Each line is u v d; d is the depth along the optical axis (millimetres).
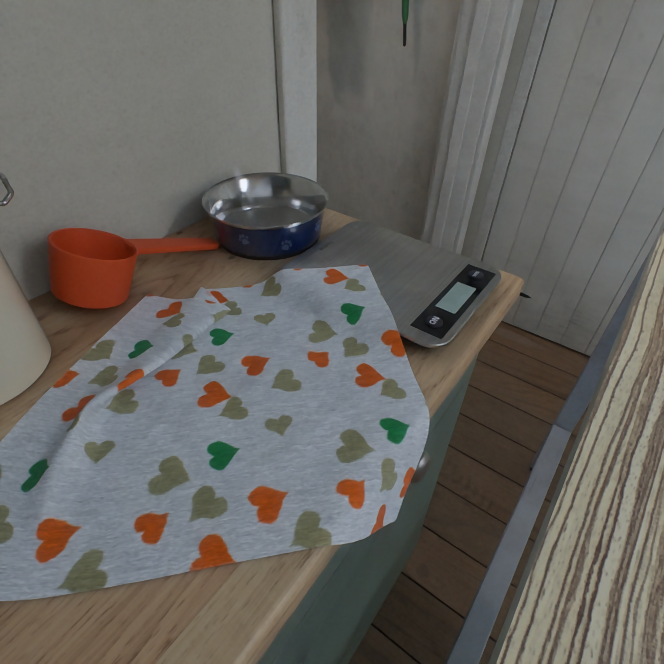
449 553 1134
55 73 427
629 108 1227
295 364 424
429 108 1538
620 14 1143
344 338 451
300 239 555
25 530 302
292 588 282
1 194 431
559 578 289
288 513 316
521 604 277
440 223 1626
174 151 561
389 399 396
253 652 260
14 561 288
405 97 1567
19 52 399
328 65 1675
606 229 1414
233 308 486
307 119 712
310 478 336
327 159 1901
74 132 460
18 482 328
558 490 352
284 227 529
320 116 1811
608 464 353
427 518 1200
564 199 1440
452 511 1217
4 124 411
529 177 1467
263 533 305
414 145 1639
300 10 613
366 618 823
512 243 1618
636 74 1183
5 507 314
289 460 347
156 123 527
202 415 377
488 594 861
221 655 255
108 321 467
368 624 889
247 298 499
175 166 571
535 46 1275
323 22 1602
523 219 1549
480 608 843
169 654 254
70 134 458
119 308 483
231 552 295
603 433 375
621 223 1381
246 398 391
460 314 457
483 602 851
